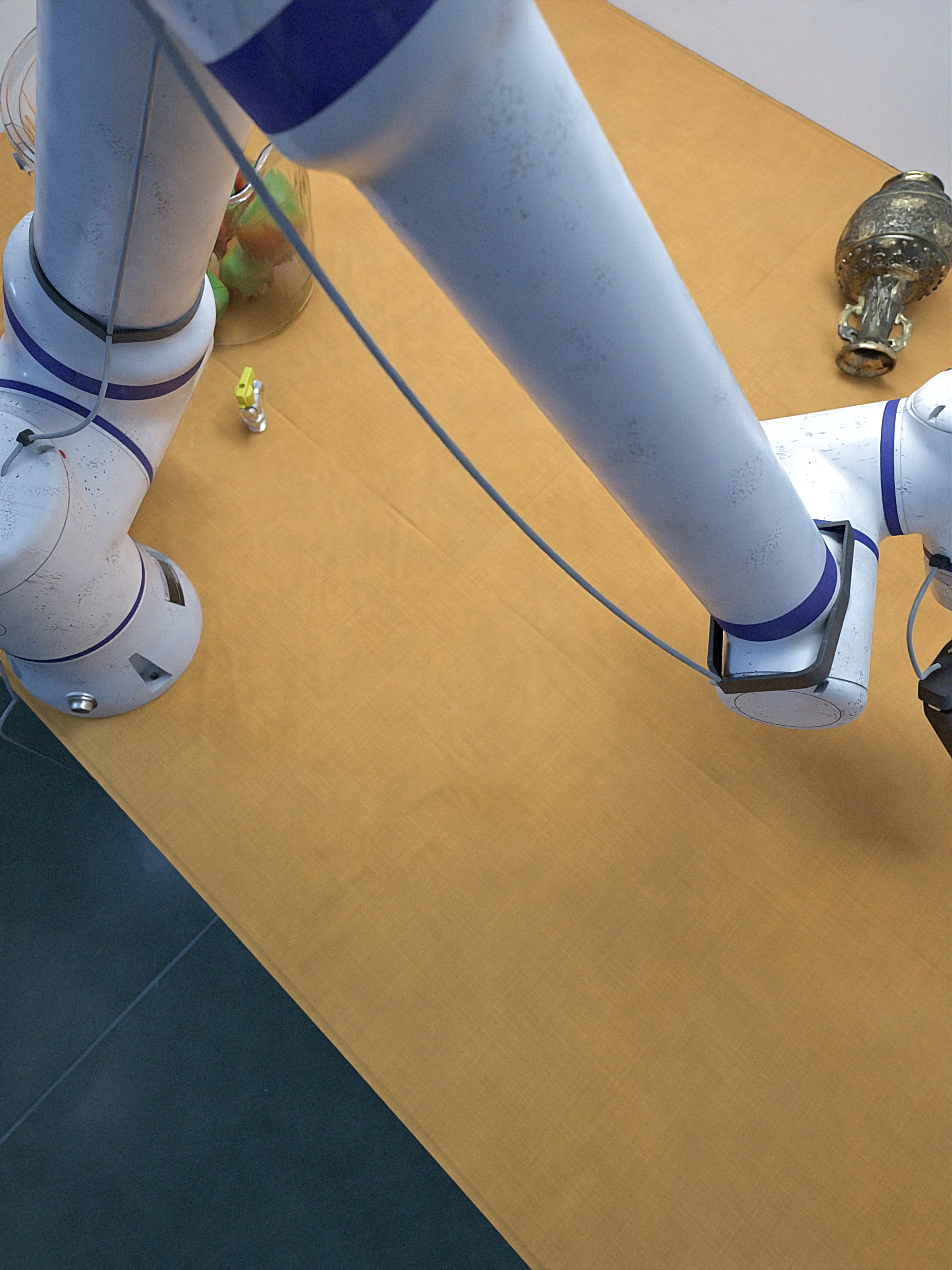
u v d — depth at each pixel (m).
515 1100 0.728
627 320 0.339
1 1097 1.469
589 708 0.862
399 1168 1.427
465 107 0.267
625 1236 0.692
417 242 0.313
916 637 0.892
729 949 0.774
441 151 0.276
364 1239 1.391
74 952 1.556
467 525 0.943
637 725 0.855
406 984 0.763
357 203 1.128
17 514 0.621
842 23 1.074
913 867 0.802
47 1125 1.452
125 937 1.565
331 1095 1.468
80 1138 1.445
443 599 0.908
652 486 0.414
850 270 0.998
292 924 0.782
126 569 0.752
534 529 0.941
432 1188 1.417
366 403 1.006
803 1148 0.716
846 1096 0.730
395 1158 1.433
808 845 0.810
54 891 1.596
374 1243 1.389
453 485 0.963
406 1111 0.725
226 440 0.985
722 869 0.801
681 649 0.886
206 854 0.806
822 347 1.037
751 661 0.552
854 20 1.062
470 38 0.247
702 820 0.819
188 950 1.557
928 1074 0.737
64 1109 1.461
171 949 1.557
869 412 0.590
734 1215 0.698
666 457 0.397
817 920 0.784
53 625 0.703
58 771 1.683
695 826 0.816
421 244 0.313
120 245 0.533
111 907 1.585
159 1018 1.514
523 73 0.272
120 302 0.588
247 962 1.549
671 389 0.370
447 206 0.292
